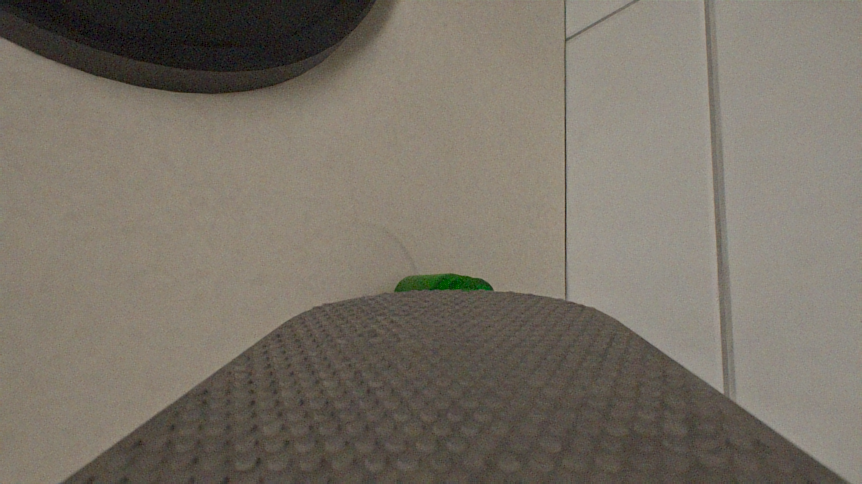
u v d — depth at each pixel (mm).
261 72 157
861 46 174
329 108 192
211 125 164
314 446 60
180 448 60
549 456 57
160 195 152
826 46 183
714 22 221
